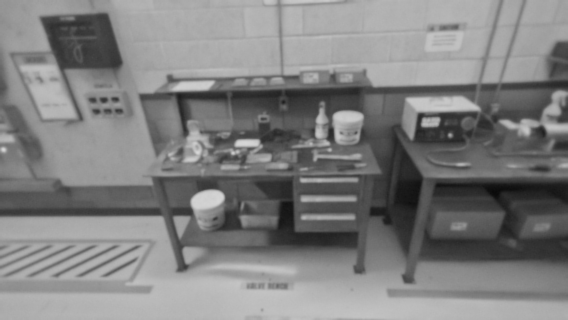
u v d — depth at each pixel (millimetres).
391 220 2851
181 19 2179
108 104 2415
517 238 2322
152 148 2671
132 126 2579
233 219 2656
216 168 2026
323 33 2173
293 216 2655
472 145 2104
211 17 2162
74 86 2439
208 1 2115
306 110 2452
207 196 2558
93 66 2198
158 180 2044
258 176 2000
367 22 2125
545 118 2225
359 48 2208
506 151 1971
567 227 2265
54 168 2826
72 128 2618
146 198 2963
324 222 2148
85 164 2787
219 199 2514
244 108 2471
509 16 2067
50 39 2125
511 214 2370
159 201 2129
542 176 1751
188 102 2472
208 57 2294
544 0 2015
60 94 2432
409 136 2215
